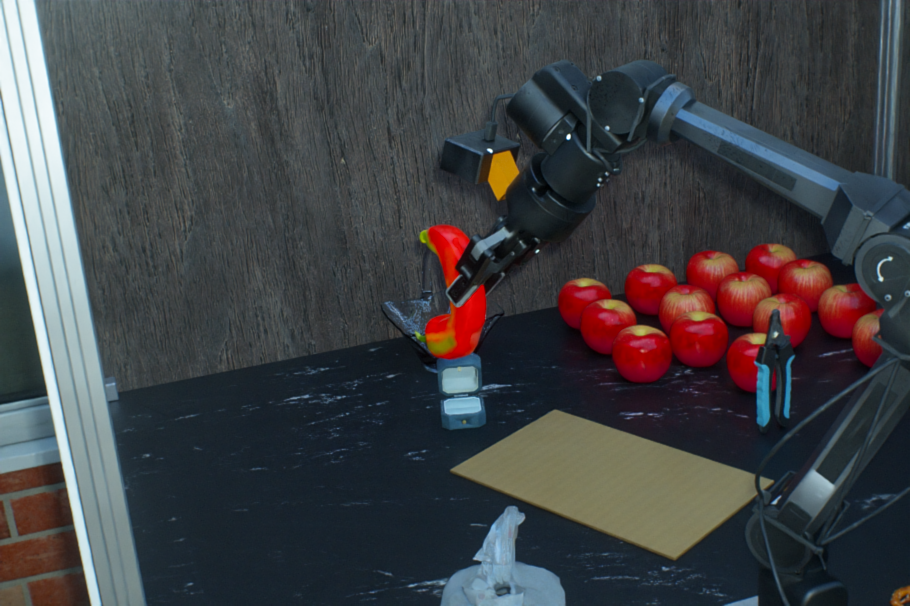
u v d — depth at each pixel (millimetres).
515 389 1799
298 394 1833
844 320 1849
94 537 866
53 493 1981
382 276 1962
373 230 1934
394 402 1787
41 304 805
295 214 1885
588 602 1313
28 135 776
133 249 1822
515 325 2017
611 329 1849
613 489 1514
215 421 1769
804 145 2139
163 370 1895
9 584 2010
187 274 1860
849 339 1878
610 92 1110
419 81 1883
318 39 1814
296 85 1824
